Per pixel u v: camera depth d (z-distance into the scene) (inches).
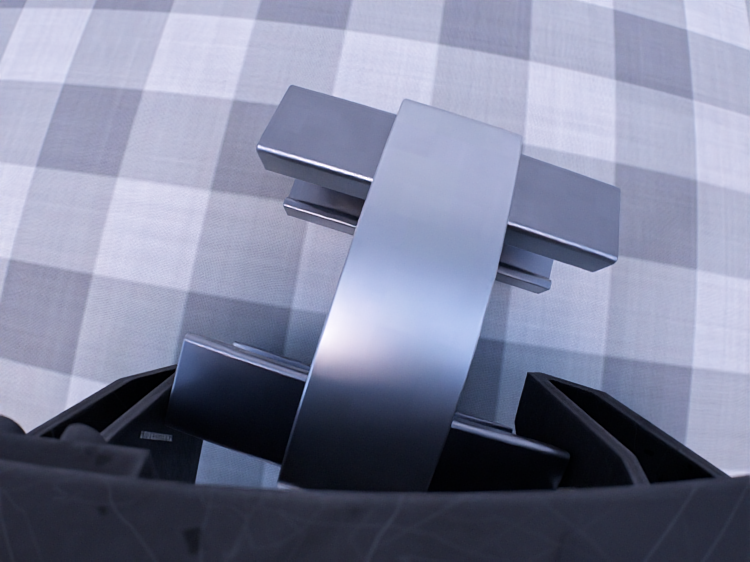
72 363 4.60
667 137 5.20
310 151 3.23
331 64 5.23
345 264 2.87
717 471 2.70
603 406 3.32
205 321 4.71
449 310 2.84
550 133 5.15
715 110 5.29
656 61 5.38
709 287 4.90
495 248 2.94
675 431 4.62
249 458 4.50
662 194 5.07
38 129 5.04
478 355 4.72
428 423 2.79
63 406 4.52
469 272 2.89
